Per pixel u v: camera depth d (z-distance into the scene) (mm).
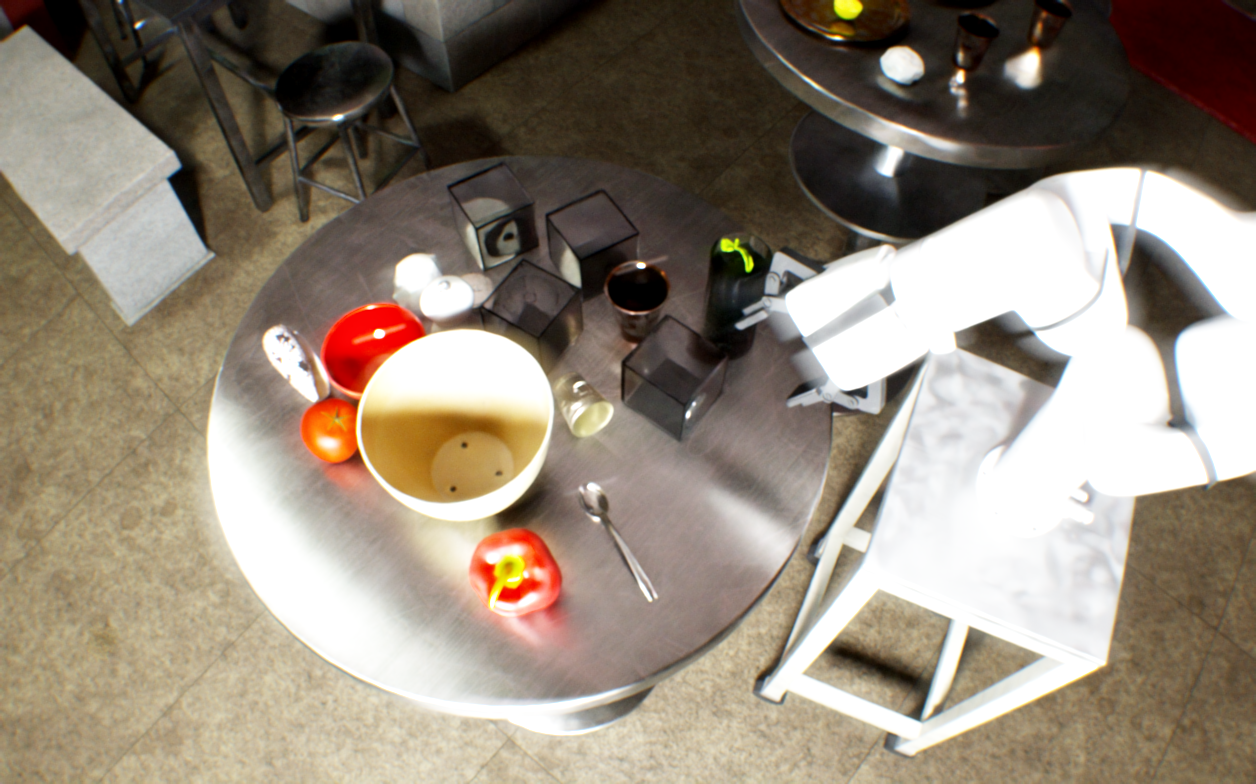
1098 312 565
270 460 867
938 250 593
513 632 782
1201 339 709
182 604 1784
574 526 836
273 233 2335
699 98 2624
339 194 2176
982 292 573
